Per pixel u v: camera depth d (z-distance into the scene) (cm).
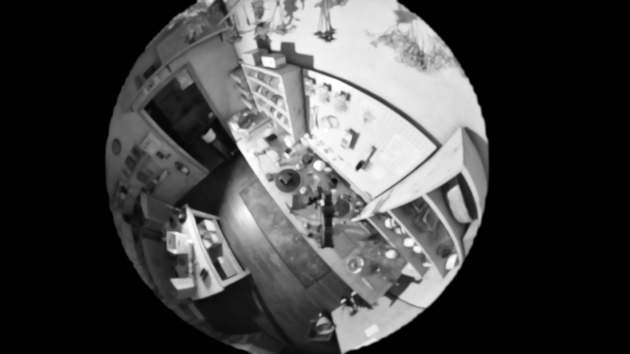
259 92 129.4
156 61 58.9
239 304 127.9
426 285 40.7
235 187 240.9
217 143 219.1
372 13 19.6
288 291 143.3
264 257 174.5
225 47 121.9
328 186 130.9
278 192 129.5
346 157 99.1
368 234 102.2
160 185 178.3
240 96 188.7
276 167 148.5
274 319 113.3
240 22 75.1
